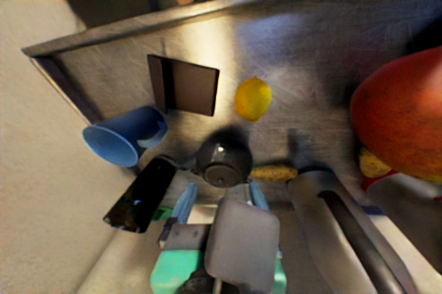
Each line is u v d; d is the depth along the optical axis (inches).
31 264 10.45
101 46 6.79
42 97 11.57
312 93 7.12
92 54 7.09
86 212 14.45
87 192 14.65
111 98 8.76
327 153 9.68
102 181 16.29
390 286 4.29
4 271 9.21
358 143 8.82
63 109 12.96
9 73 9.87
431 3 4.64
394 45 5.49
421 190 8.18
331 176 9.73
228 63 6.66
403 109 3.96
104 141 7.18
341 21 5.23
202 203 16.27
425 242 7.37
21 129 10.35
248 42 6.01
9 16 9.92
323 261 6.94
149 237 16.62
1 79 9.51
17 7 10.31
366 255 5.02
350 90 6.80
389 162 4.79
